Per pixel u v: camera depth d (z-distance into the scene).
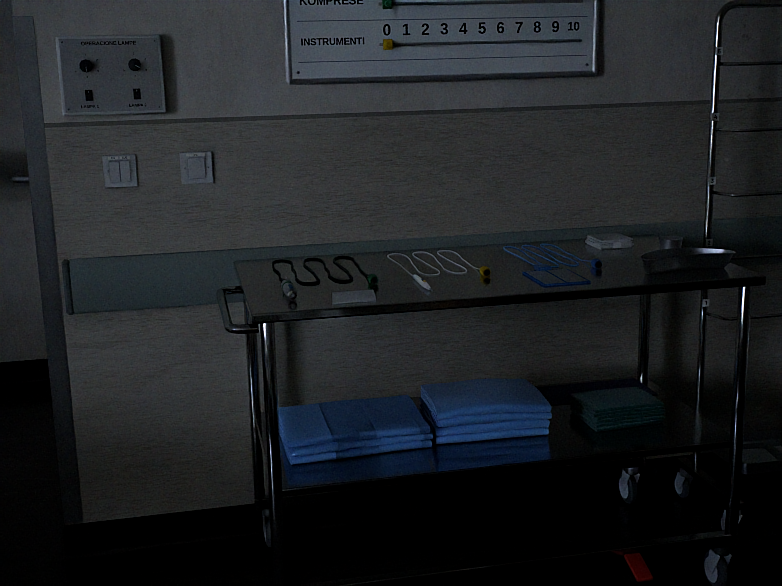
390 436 2.549
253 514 3.029
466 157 2.933
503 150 2.953
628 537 2.990
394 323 2.997
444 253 2.823
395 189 2.908
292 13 2.723
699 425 2.699
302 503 2.940
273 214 2.848
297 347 2.948
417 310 2.303
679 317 3.197
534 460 2.494
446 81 2.872
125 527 2.952
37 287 4.429
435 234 2.964
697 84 3.039
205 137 2.762
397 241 2.927
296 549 2.960
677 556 2.875
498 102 2.918
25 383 4.496
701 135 3.077
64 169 2.702
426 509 3.149
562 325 3.116
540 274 2.520
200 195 2.793
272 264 2.707
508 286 2.423
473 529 3.058
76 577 2.832
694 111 3.055
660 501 3.219
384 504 3.115
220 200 2.808
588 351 3.154
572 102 2.966
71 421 2.852
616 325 3.156
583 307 3.118
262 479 2.900
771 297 3.253
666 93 3.024
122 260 2.767
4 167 4.293
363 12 2.763
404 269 2.625
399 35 2.797
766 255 2.938
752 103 3.090
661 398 2.908
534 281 2.468
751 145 3.120
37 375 4.508
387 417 2.627
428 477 2.433
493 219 2.992
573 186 3.024
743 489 3.294
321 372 2.981
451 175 2.935
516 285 2.431
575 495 3.250
